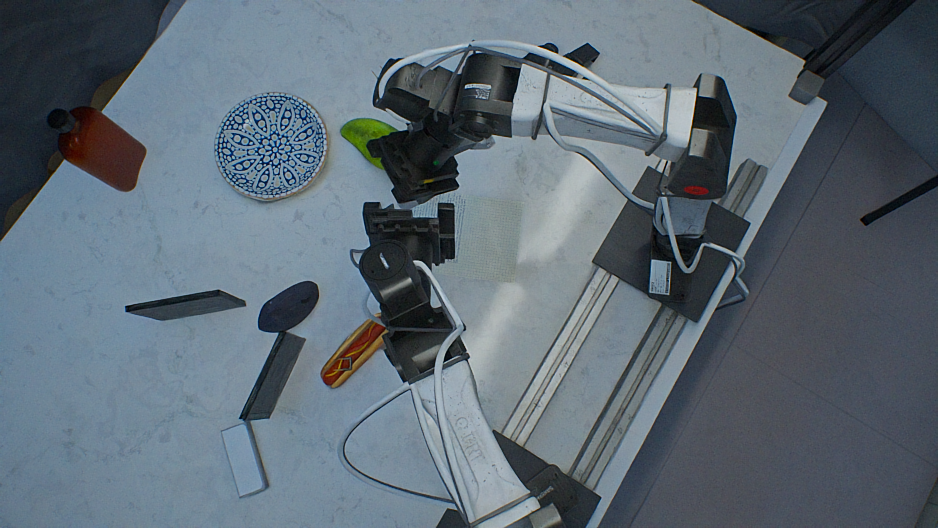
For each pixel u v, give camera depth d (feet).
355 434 3.565
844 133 6.996
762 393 6.471
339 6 4.058
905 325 6.606
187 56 3.989
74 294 3.707
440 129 2.513
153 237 3.772
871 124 7.017
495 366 3.638
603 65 3.988
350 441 3.558
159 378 3.619
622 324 3.685
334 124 3.909
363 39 4.016
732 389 6.477
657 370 3.506
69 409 3.586
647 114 2.091
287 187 3.779
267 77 3.965
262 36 4.017
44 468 3.527
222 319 3.683
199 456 3.541
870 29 3.372
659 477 6.315
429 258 2.648
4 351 3.645
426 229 2.632
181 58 3.987
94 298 3.703
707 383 6.488
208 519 3.479
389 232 2.634
